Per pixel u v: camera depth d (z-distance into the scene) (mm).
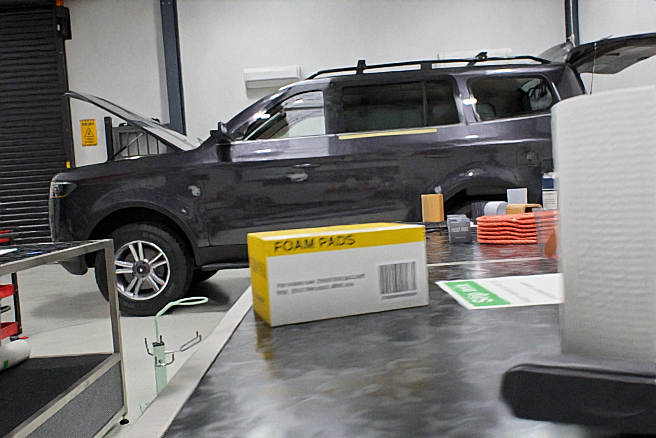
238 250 4746
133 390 2979
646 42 4912
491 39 9205
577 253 471
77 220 4746
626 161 434
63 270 8478
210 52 9284
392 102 6307
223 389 502
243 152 4699
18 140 9354
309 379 514
